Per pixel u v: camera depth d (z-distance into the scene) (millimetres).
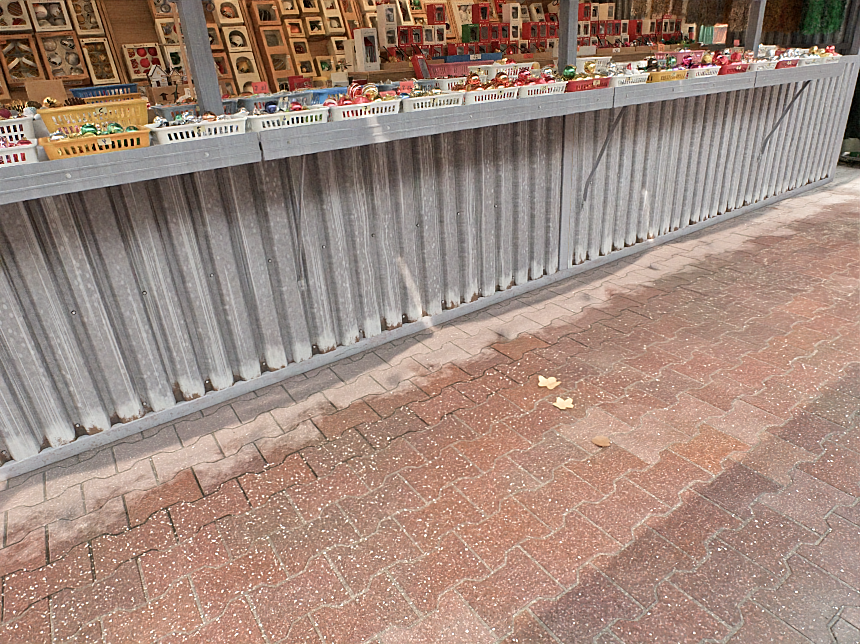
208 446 1785
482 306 2611
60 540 1450
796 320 2315
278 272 1983
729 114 3258
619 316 2453
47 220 1531
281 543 1404
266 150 1541
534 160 2504
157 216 1705
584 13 3655
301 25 3827
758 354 2088
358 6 4107
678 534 1351
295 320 2079
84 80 3201
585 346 2228
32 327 1608
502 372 2089
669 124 2964
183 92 2349
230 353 1994
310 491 1570
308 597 1255
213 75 1646
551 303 2622
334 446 1747
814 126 3951
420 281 2378
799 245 3130
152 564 1364
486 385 2014
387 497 1531
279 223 1918
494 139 2350
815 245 3116
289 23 3835
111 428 1820
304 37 3853
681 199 3262
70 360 1682
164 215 1712
